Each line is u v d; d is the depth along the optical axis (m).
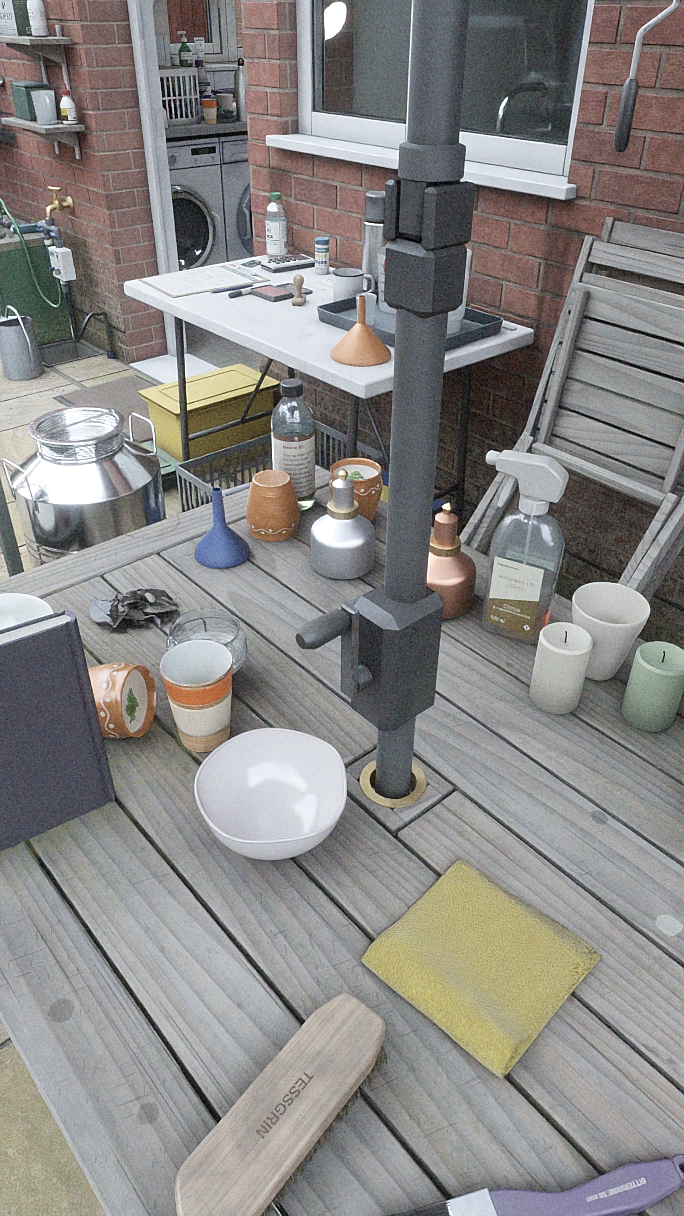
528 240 2.107
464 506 2.649
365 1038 0.632
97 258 3.888
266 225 2.693
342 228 2.593
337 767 0.839
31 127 3.478
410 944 0.730
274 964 0.732
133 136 3.577
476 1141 0.619
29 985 0.714
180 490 2.765
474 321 2.189
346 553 1.185
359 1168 0.604
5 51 3.798
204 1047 0.673
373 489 1.296
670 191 1.796
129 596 1.178
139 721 0.955
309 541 1.306
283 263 2.596
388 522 0.709
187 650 0.927
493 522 2.063
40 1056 0.666
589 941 0.752
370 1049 0.625
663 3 1.670
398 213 0.573
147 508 2.060
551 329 2.156
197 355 4.147
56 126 3.436
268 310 2.280
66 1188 1.235
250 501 1.285
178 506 2.907
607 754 0.939
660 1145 0.617
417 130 0.534
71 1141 0.617
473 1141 0.619
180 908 0.776
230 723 0.975
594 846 0.836
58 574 1.225
